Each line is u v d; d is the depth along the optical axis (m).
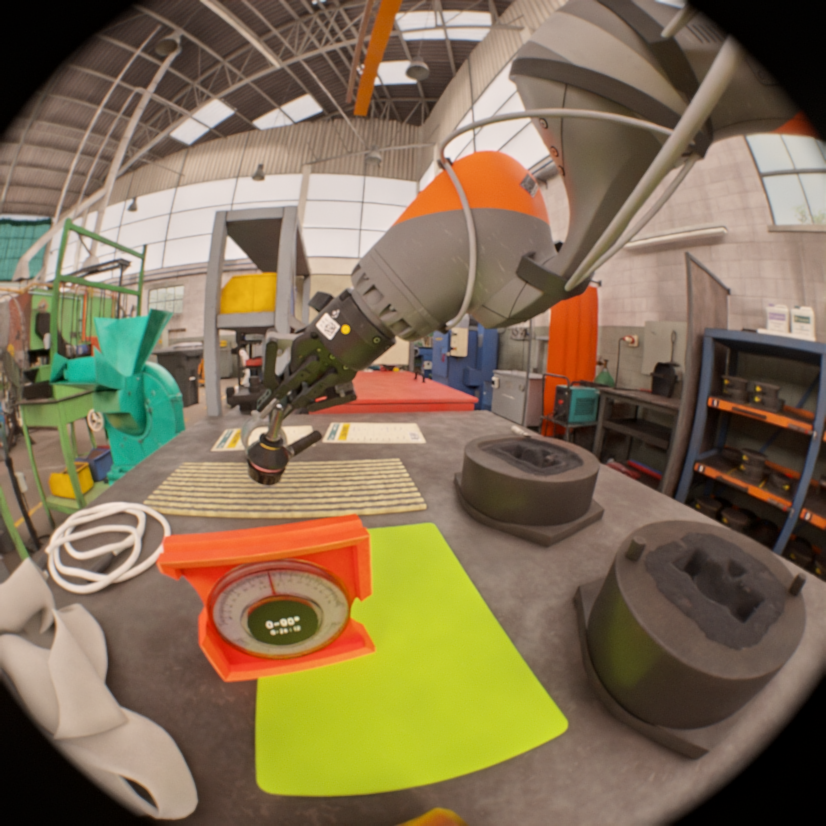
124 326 1.130
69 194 4.421
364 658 0.156
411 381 1.364
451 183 0.204
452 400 0.961
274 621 0.125
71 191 4.382
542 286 0.203
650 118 0.070
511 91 3.428
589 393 2.444
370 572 0.146
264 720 0.094
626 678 0.093
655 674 0.078
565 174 0.141
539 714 0.105
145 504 0.284
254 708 0.102
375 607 0.206
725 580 0.112
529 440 0.436
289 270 0.770
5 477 1.022
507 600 0.214
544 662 0.147
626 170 0.110
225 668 0.115
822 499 0.475
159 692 0.083
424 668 0.150
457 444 0.628
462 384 4.883
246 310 0.810
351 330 0.263
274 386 0.306
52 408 0.866
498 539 0.304
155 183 6.571
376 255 0.239
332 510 0.346
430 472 0.483
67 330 2.771
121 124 3.393
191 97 4.173
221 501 0.332
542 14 1.622
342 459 0.521
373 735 0.098
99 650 0.079
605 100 0.077
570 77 0.076
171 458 0.446
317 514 0.336
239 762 0.061
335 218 8.969
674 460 1.370
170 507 0.293
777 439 1.020
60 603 0.095
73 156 2.949
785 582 0.068
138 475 0.359
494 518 0.322
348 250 9.347
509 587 0.230
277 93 5.664
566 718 0.098
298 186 8.338
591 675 0.122
